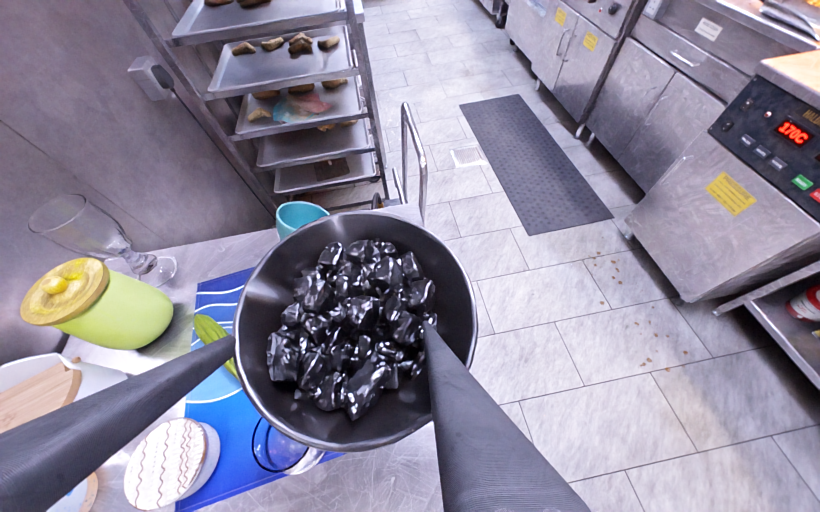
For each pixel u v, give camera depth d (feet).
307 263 0.592
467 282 0.530
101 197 2.172
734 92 3.687
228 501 1.283
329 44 3.845
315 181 4.913
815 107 2.602
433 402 0.299
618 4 4.873
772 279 3.916
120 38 2.633
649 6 4.430
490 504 0.171
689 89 4.165
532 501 0.172
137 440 1.437
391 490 1.265
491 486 0.182
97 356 1.685
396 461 1.319
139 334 1.562
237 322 0.477
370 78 5.061
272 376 0.469
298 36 3.966
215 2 3.450
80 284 1.376
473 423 0.244
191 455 1.211
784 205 2.946
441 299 0.582
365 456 1.337
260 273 0.524
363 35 4.521
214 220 3.499
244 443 1.395
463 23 10.791
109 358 1.674
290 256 0.564
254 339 0.492
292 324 0.516
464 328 0.514
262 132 3.835
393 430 0.433
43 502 0.218
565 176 6.229
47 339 1.689
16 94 1.770
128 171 2.446
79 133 2.102
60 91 2.028
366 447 0.410
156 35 2.785
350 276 0.594
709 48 3.892
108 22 2.537
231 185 4.042
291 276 0.574
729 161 3.338
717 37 3.783
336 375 0.490
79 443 0.243
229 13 3.323
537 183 6.175
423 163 2.598
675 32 4.271
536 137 6.984
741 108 3.115
